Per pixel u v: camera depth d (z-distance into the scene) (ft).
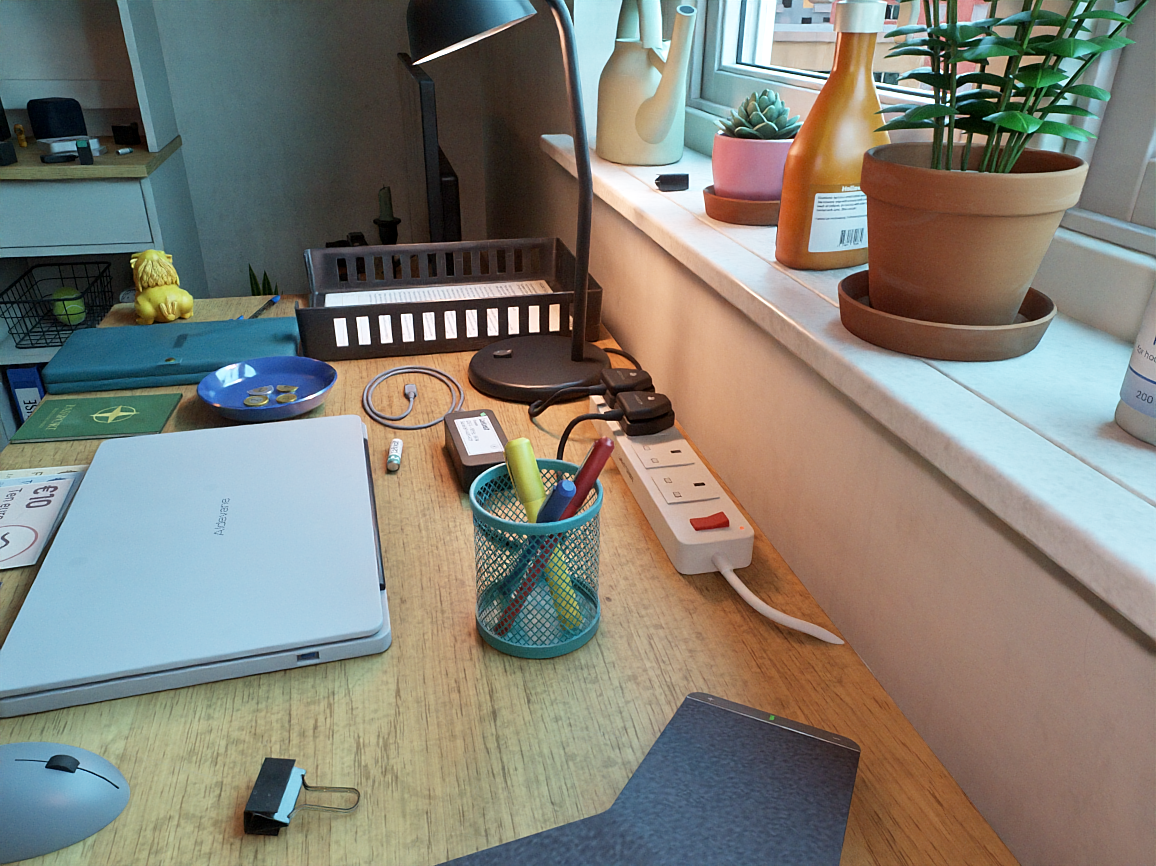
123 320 3.598
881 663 1.915
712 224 2.629
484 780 1.506
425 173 4.772
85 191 5.761
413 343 3.247
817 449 2.105
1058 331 1.793
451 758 1.549
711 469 2.498
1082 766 1.371
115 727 1.615
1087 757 1.359
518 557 1.677
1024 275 1.620
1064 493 1.210
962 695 1.646
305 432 2.540
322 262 3.849
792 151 2.109
